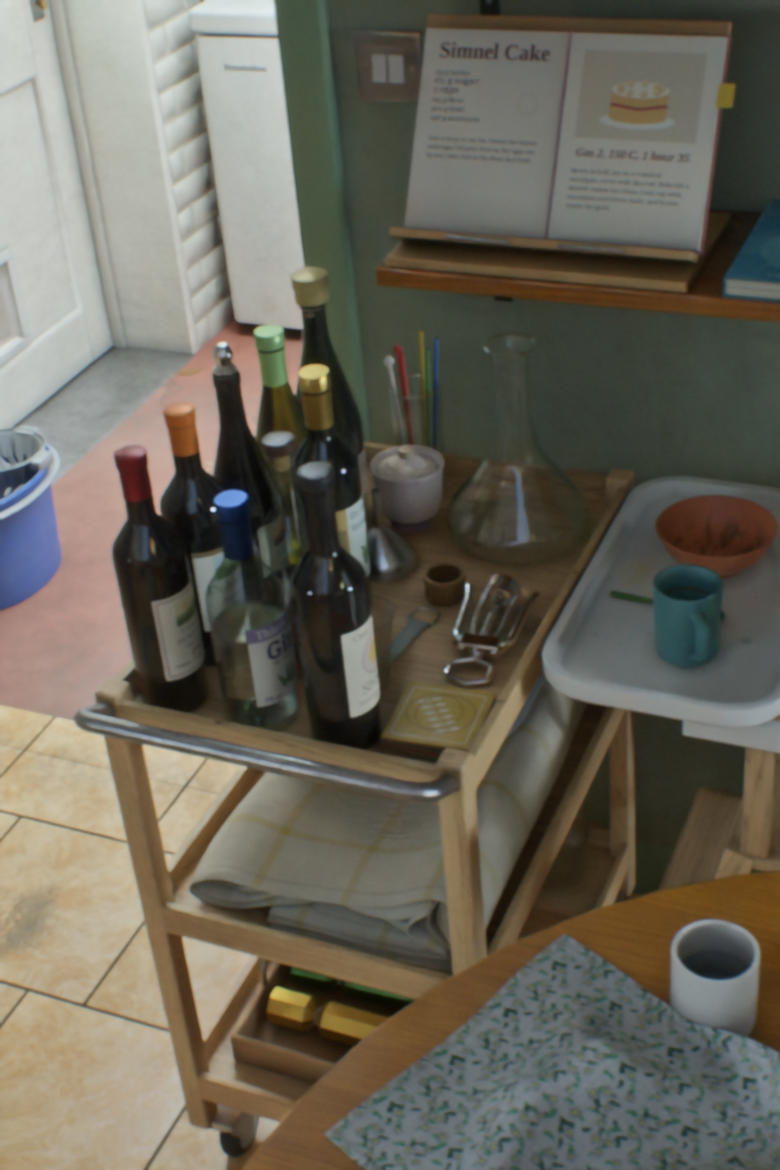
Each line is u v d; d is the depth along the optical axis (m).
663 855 2.460
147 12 3.849
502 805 1.875
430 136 1.834
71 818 2.778
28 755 2.932
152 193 4.071
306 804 1.957
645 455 2.113
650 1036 1.348
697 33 1.724
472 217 1.822
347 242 2.111
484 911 1.798
